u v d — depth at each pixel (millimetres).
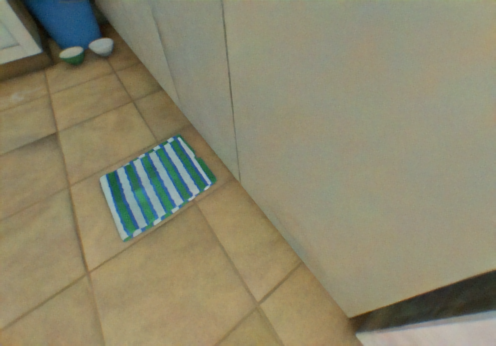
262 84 254
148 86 959
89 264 509
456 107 115
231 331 425
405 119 140
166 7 392
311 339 414
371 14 128
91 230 560
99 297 467
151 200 599
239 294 463
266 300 455
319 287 466
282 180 324
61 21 1070
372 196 192
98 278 490
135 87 957
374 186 185
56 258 519
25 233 560
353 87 159
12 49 942
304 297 456
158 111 850
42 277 495
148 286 477
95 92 943
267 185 381
